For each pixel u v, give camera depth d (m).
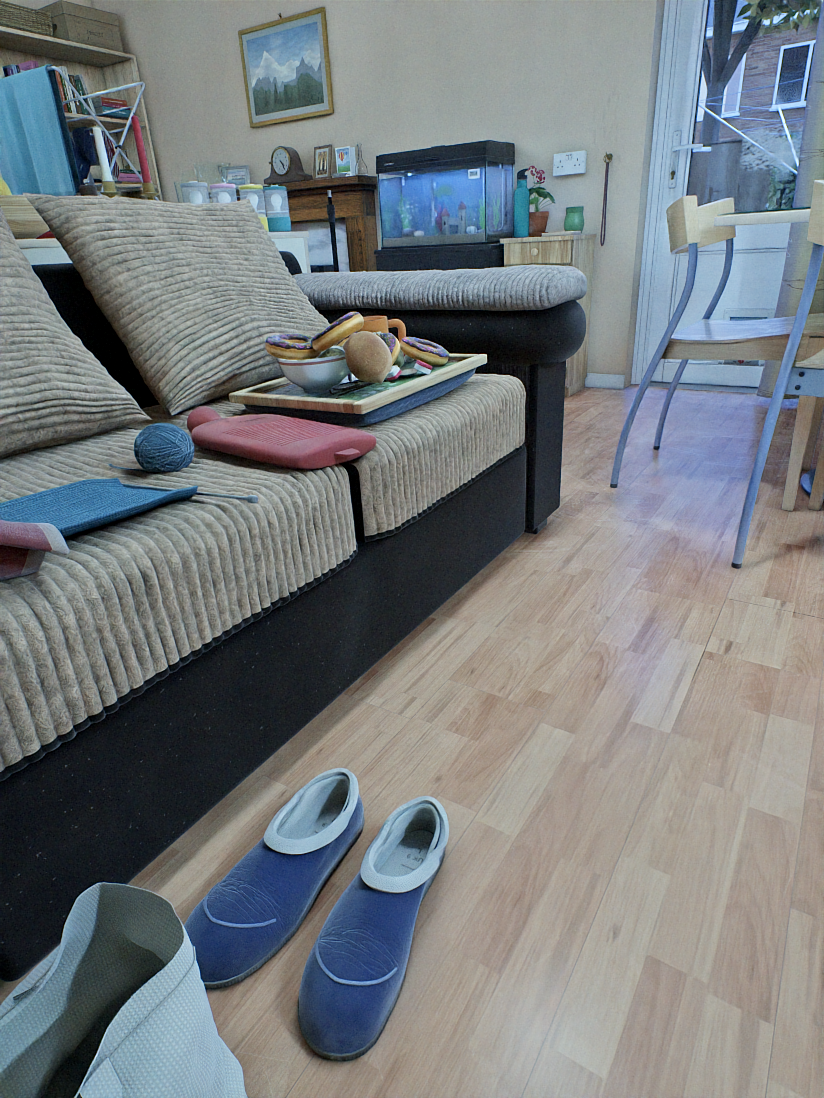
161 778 0.814
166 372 1.279
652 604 1.435
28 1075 0.582
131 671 0.731
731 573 1.544
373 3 3.319
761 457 1.483
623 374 3.346
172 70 4.111
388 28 3.325
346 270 3.958
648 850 0.871
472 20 3.108
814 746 1.027
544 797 0.960
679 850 0.868
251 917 0.760
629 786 0.971
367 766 1.035
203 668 0.838
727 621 1.359
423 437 1.154
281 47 3.653
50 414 1.074
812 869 0.834
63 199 1.280
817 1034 0.667
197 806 0.875
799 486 2.021
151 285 1.307
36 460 1.072
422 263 3.315
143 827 0.804
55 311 1.166
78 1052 0.639
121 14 4.157
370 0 3.321
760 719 1.088
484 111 3.229
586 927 0.779
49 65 2.451
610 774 0.994
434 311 1.599
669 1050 0.660
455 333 1.568
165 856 0.901
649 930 0.772
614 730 1.081
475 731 1.095
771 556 1.611
